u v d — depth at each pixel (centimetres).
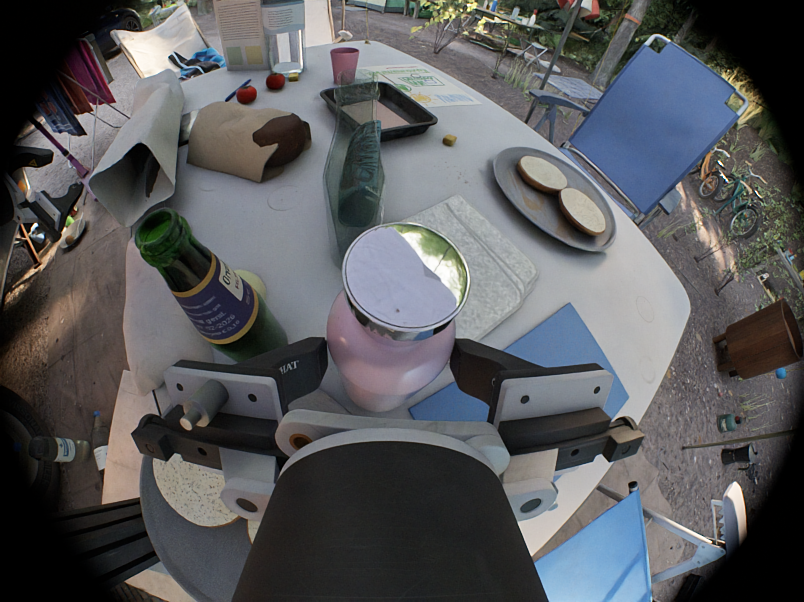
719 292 148.8
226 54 53.2
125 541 13.5
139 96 36.2
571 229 40.0
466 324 29.8
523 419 8.0
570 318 32.2
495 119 54.6
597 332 32.5
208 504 16.5
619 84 80.1
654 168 85.5
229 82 53.7
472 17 480.9
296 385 12.3
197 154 35.3
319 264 31.6
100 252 98.2
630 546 38.5
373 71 60.2
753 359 89.5
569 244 35.9
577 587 36.3
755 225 172.5
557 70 333.1
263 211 34.2
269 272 30.3
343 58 47.5
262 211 34.2
